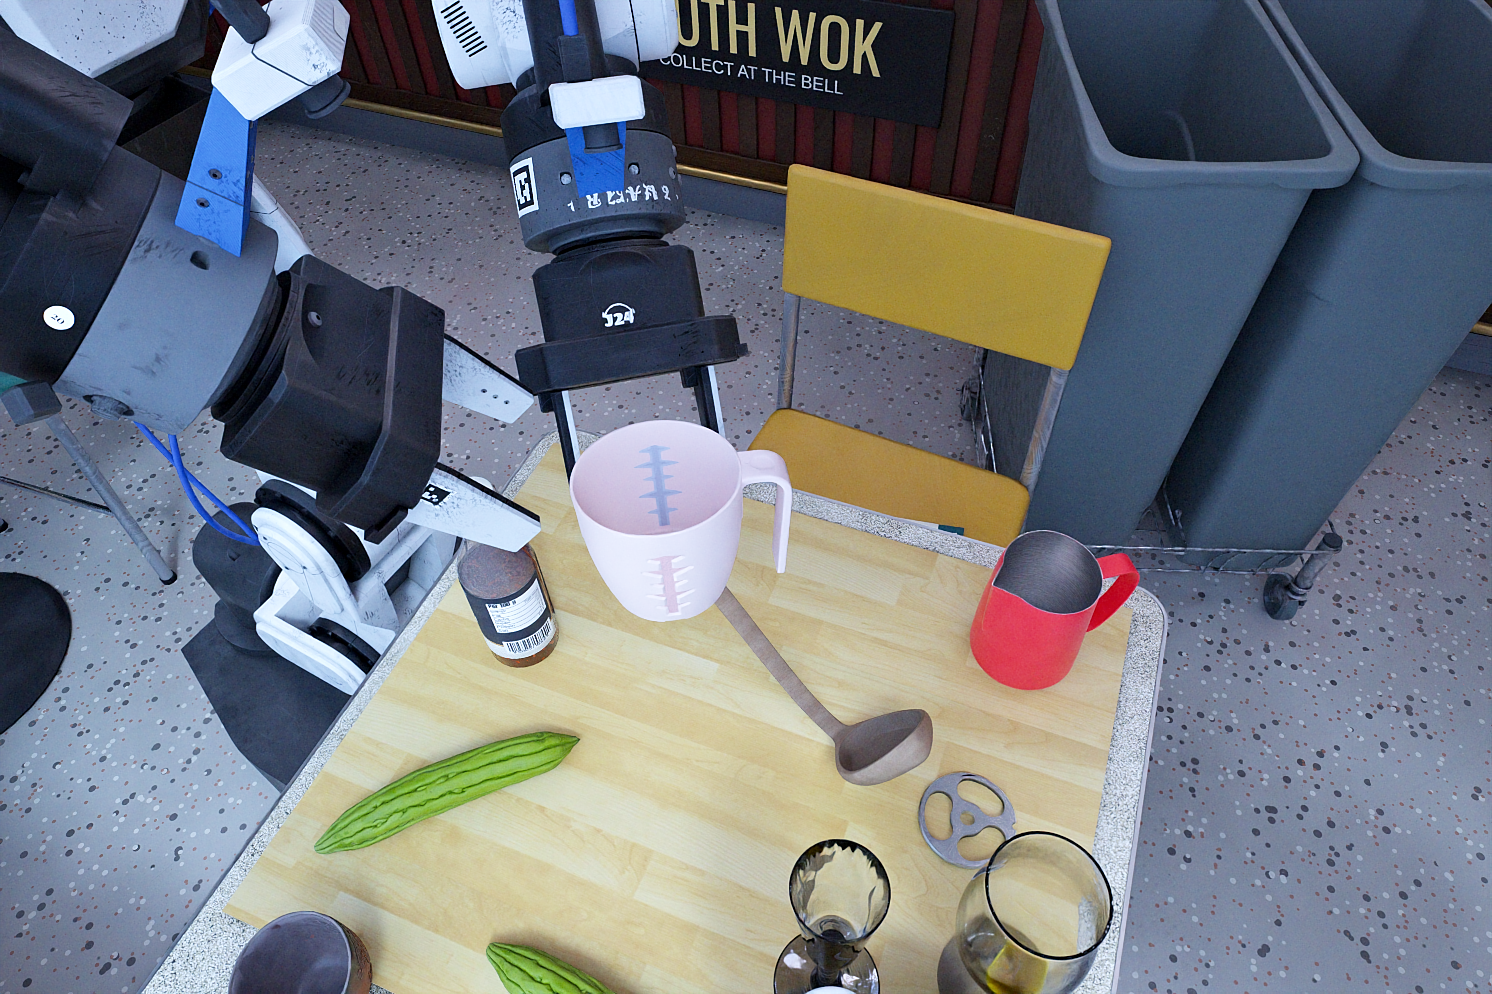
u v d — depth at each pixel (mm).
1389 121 1399
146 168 333
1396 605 1684
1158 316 1182
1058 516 1507
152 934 1382
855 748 726
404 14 2360
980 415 2003
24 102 284
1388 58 1379
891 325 2191
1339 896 1377
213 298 332
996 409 1662
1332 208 1119
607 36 486
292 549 1003
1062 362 1117
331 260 2398
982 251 1072
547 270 497
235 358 350
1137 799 716
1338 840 1427
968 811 704
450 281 2333
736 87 2149
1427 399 2002
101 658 1678
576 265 498
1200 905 1373
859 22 1941
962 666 786
